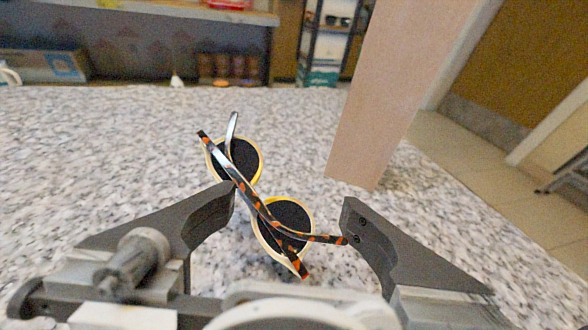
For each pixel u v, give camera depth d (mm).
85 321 61
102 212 235
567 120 1467
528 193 1501
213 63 1000
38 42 841
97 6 640
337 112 519
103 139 333
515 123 1847
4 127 327
